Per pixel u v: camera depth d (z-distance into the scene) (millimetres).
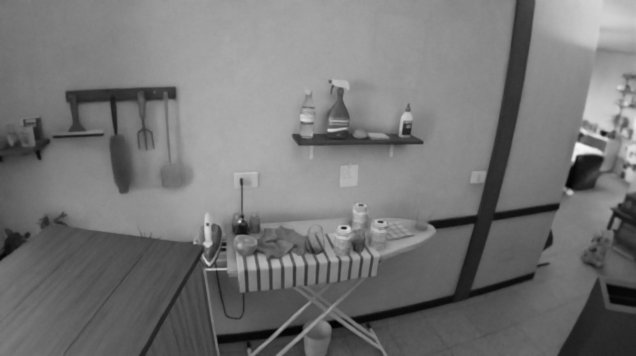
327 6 1417
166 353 603
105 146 1331
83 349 473
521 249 2476
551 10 1777
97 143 1314
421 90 1703
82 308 562
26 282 588
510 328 2128
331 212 1799
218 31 1321
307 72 1499
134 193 1444
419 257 2124
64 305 557
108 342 501
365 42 1527
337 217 1822
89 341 492
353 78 1574
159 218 1523
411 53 1614
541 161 2190
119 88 1258
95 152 1324
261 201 1655
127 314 575
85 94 1216
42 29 1074
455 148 1902
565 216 3979
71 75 1182
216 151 1501
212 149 1492
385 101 1665
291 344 1650
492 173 2043
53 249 720
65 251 723
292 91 1510
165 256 774
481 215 2146
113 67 1233
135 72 1271
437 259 2186
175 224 1559
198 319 803
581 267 2849
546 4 1751
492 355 1900
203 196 1555
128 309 588
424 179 1910
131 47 1230
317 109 1576
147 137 1380
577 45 1940
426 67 1665
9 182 1220
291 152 1613
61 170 1295
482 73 1780
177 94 1360
